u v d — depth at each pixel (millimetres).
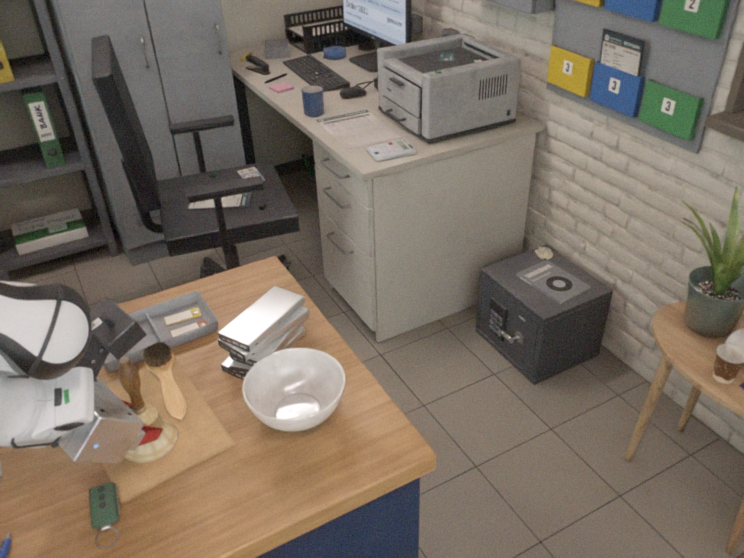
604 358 2488
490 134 2358
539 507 1977
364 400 1041
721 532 1893
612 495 2003
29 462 961
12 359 662
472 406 2312
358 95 2684
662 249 2144
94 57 2074
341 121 2490
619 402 2307
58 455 970
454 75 2203
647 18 1891
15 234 3048
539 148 2519
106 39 2218
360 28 3030
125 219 2928
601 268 2420
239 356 1058
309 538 923
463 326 2662
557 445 2163
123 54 2591
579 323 2327
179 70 2724
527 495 2012
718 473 2056
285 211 2390
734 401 1622
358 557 1010
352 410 1025
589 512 1958
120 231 3049
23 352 663
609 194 2272
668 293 2181
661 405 2290
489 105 2332
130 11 2528
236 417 1020
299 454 959
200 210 2414
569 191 2442
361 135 2381
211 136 2931
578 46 2175
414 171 2260
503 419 2260
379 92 2516
